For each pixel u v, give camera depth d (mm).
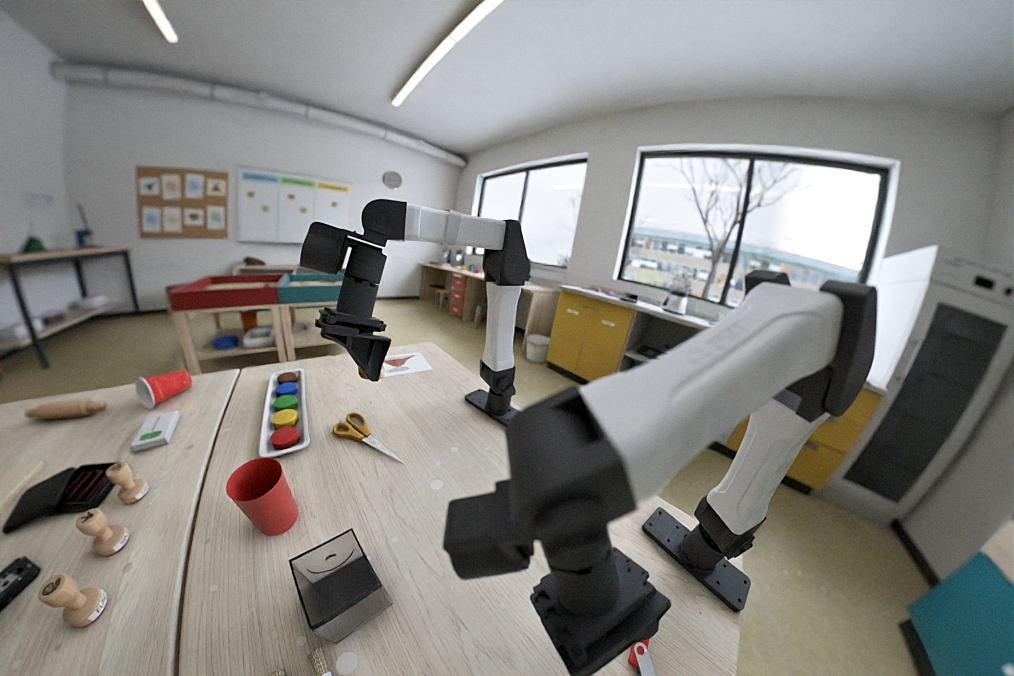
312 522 235
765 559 577
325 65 1421
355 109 2295
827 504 762
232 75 1160
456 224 361
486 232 395
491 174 3605
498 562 126
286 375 503
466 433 505
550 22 1072
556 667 138
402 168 3349
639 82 1474
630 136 1947
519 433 134
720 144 1414
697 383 103
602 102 1893
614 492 96
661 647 148
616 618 111
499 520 132
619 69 1394
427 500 329
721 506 208
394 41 1274
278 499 200
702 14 696
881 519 514
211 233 1799
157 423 224
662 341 2048
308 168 2401
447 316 3597
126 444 167
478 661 140
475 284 3351
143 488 136
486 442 489
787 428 137
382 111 2407
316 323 305
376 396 559
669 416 97
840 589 348
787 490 925
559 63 1480
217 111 1335
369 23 1049
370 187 3125
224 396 378
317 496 275
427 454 423
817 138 884
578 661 89
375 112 2418
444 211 347
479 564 126
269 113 1760
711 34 798
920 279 451
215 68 987
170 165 1200
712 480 1066
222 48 822
